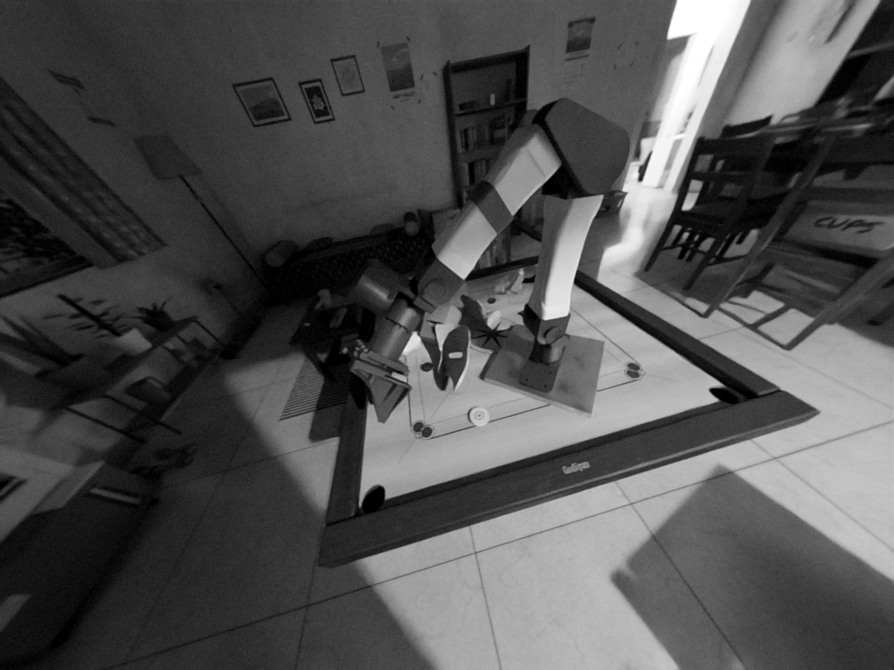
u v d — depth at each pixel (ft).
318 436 4.163
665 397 1.456
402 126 8.127
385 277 1.061
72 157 4.374
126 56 6.161
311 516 3.201
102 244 4.648
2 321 3.528
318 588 2.632
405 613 2.381
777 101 8.619
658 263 6.769
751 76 9.056
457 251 1.018
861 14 6.815
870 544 2.234
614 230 9.193
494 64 7.542
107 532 3.006
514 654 2.088
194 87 6.699
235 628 2.497
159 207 6.246
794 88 8.204
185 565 3.005
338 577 2.676
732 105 9.729
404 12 6.633
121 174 5.571
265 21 6.261
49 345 3.551
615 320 2.069
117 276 5.007
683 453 1.164
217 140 7.437
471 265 1.070
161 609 2.714
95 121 5.330
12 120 3.775
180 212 6.798
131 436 4.482
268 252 7.715
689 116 17.039
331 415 4.476
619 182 10.877
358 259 8.140
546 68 7.958
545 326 1.412
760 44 8.664
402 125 8.111
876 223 3.126
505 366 1.794
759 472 2.780
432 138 8.496
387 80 7.379
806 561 2.219
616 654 2.004
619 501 2.786
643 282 6.163
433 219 9.238
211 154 7.603
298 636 2.380
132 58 6.198
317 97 7.284
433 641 2.216
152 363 5.219
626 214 10.372
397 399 1.215
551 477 1.173
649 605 2.172
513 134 0.923
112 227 4.763
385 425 1.631
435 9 6.711
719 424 1.233
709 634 2.005
